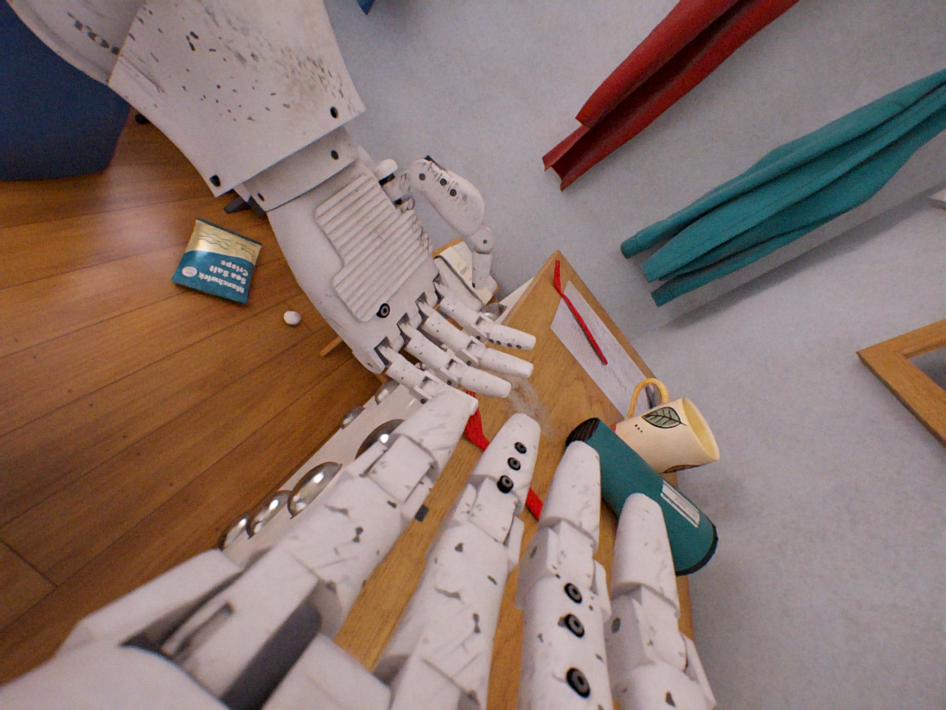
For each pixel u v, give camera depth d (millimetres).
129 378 839
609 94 838
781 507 493
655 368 997
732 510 537
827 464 496
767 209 815
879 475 443
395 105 1152
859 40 738
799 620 388
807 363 656
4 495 634
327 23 134
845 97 785
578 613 60
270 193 154
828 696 331
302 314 1247
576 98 970
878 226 821
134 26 108
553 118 1012
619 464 381
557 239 1167
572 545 77
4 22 616
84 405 764
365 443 383
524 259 1239
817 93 799
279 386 1076
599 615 63
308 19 124
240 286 1092
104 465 743
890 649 327
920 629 324
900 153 705
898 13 701
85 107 811
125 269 937
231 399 970
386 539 54
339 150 157
